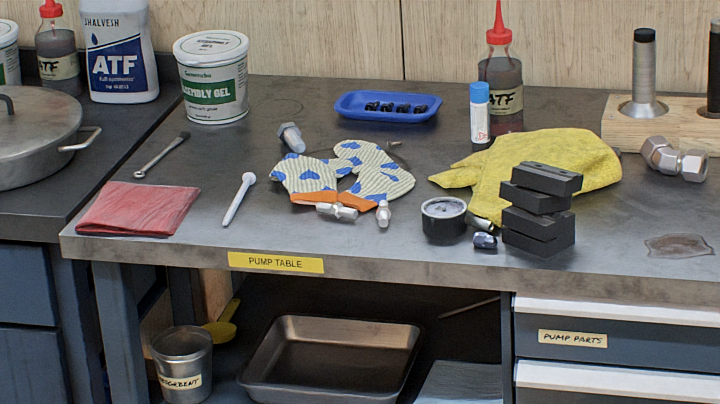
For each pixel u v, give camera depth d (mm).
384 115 2264
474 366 2243
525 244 1902
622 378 1911
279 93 2406
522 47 2367
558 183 1870
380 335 2300
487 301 2401
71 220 2055
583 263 1871
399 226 1985
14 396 2287
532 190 1899
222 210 2055
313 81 2442
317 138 2245
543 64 2370
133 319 2103
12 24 2497
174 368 2165
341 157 2166
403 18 2396
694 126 2101
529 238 1893
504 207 1967
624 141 2136
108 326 2093
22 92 2353
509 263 1881
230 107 2304
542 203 1876
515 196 1904
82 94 2505
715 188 2028
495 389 2178
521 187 1906
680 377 1896
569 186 1877
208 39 2322
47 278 2183
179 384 2178
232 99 2301
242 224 2015
